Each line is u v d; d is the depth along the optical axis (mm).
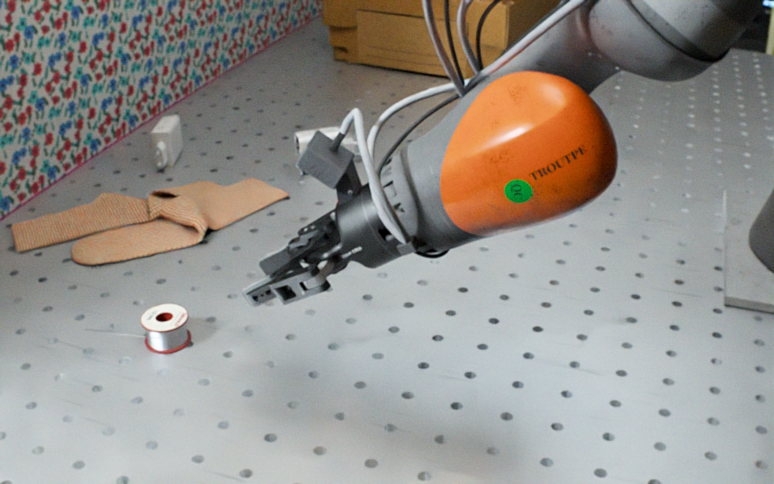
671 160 1334
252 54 1835
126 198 1195
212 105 1575
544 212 702
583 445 771
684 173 1291
